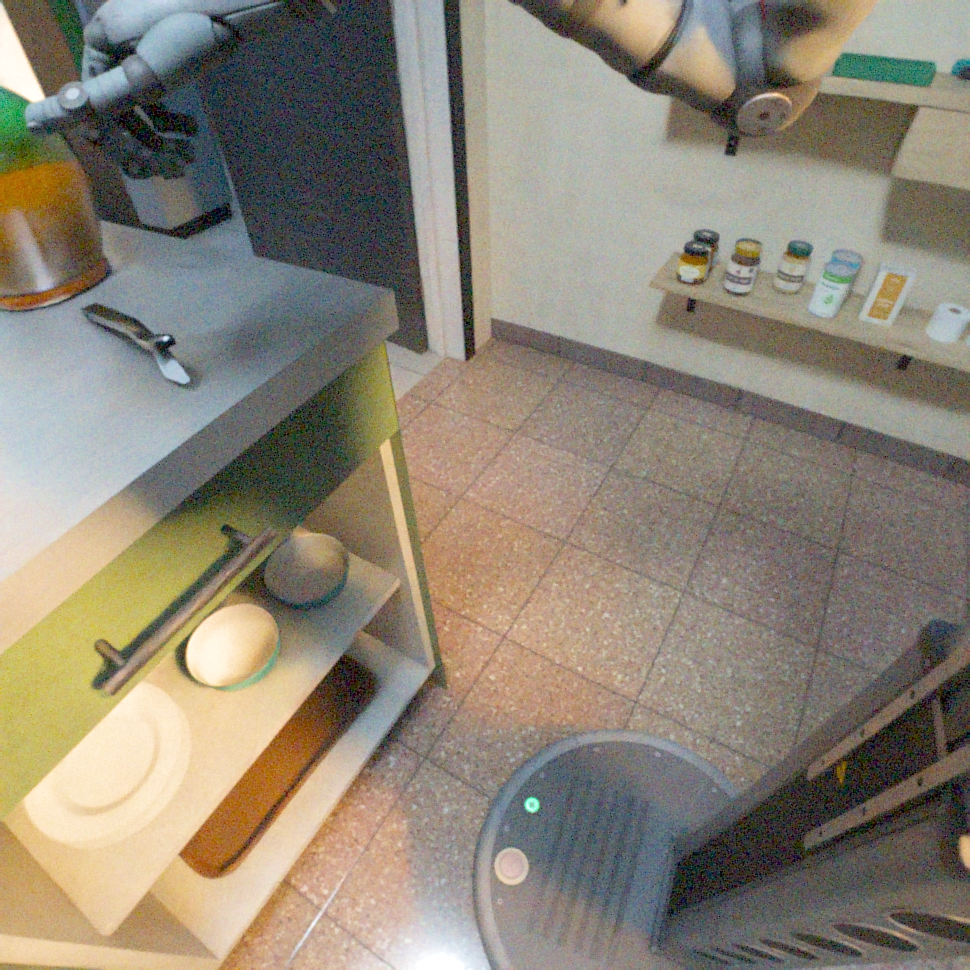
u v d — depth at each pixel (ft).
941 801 0.828
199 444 1.278
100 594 1.254
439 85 4.559
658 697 3.771
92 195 1.720
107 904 1.898
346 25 4.497
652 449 5.456
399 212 5.489
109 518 1.140
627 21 1.000
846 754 1.168
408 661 3.619
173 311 1.667
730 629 4.096
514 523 4.884
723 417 5.751
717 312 5.269
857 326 4.135
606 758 2.837
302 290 1.712
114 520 1.152
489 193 5.697
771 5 0.948
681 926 2.031
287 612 2.751
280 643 2.498
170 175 1.038
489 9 4.517
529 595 4.381
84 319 1.670
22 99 1.499
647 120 4.489
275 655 2.430
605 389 6.134
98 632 1.284
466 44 4.522
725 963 2.012
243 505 1.564
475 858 2.574
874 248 4.217
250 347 1.497
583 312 6.063
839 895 1.038
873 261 4.279
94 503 1.116
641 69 1.107
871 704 1.155
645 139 4.596
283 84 5.329
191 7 0.845
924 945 1.046
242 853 2.785
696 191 4.660
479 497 5.108
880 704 1.107
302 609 2.655
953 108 2.922
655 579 4.431
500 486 5.191
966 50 3.215
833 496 4.949
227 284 1.773
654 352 5.923
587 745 2.888
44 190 1.529
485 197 5.673
